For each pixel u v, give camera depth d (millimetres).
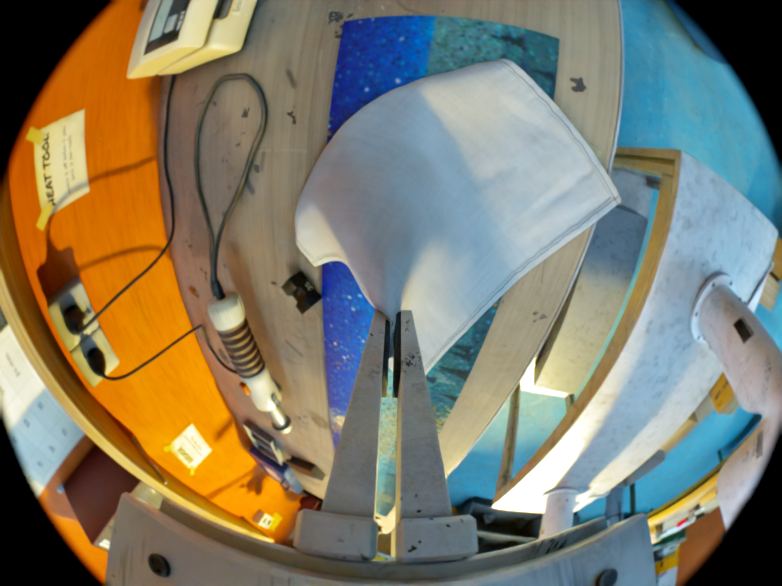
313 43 146
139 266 330
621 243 613
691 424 594
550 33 90
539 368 984
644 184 553
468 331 230
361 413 74
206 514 370
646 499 1425
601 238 640
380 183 138
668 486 1214
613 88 93
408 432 70
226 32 122
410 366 91
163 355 423
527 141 141
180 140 247
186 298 431
